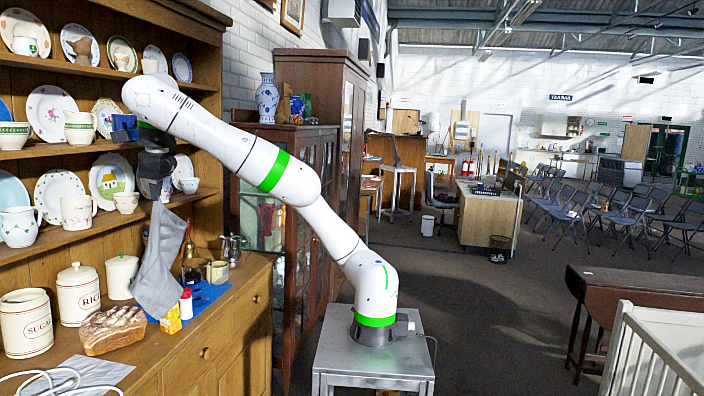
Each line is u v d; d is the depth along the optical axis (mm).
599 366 2551
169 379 1107
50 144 1069
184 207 1829
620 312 1450
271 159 968
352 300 3357
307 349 2601
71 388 895
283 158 991
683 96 12638
